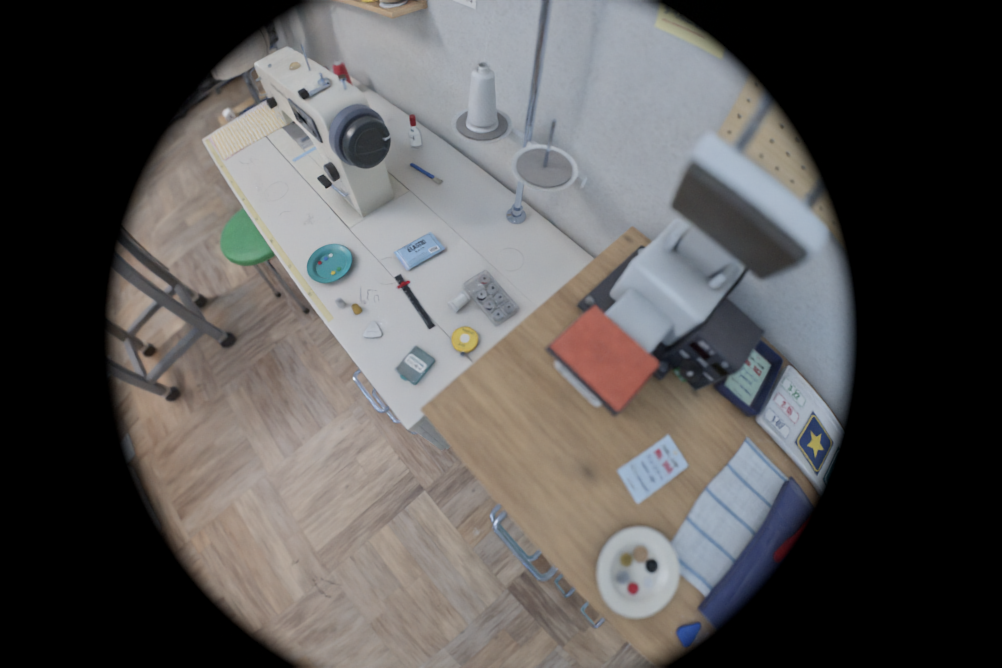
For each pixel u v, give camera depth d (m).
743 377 0.471
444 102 0.791
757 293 0.487
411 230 0.756
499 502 0.412
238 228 1.140
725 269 0.396
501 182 0.836
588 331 0.414
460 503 1.193
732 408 0.460
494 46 0.565
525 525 0.401
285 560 1.093
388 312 0.672
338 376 1.377
